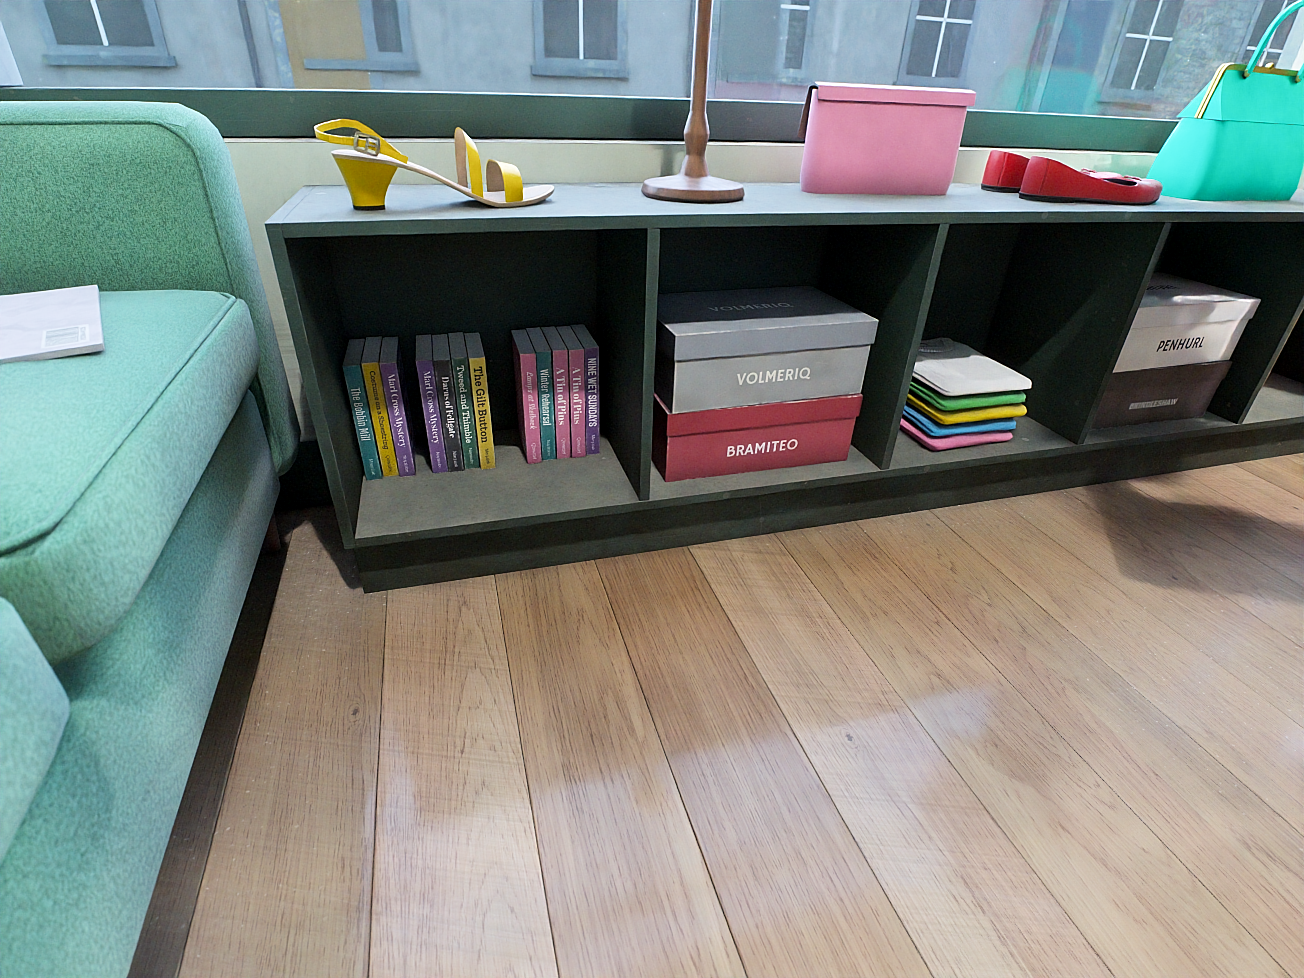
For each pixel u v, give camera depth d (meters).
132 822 0.438
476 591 0.956
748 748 0.744
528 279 1.023
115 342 0.558
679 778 0.709
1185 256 1.313
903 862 0.637
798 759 0.734
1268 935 0.585
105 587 0.394
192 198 0.724
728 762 0.728
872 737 0.761
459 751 0.729
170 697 0.515
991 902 0.607
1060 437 1.185
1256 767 0.737
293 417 0.933
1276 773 0.731
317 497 1.116
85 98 0.834
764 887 0.614
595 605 0.940
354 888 0.600
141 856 0.443
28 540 0.355
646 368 0.855
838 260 1.101
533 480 1.000
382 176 0.713
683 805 0.683
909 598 0.973
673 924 0.584
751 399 0.972
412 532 0.881
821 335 0.950
